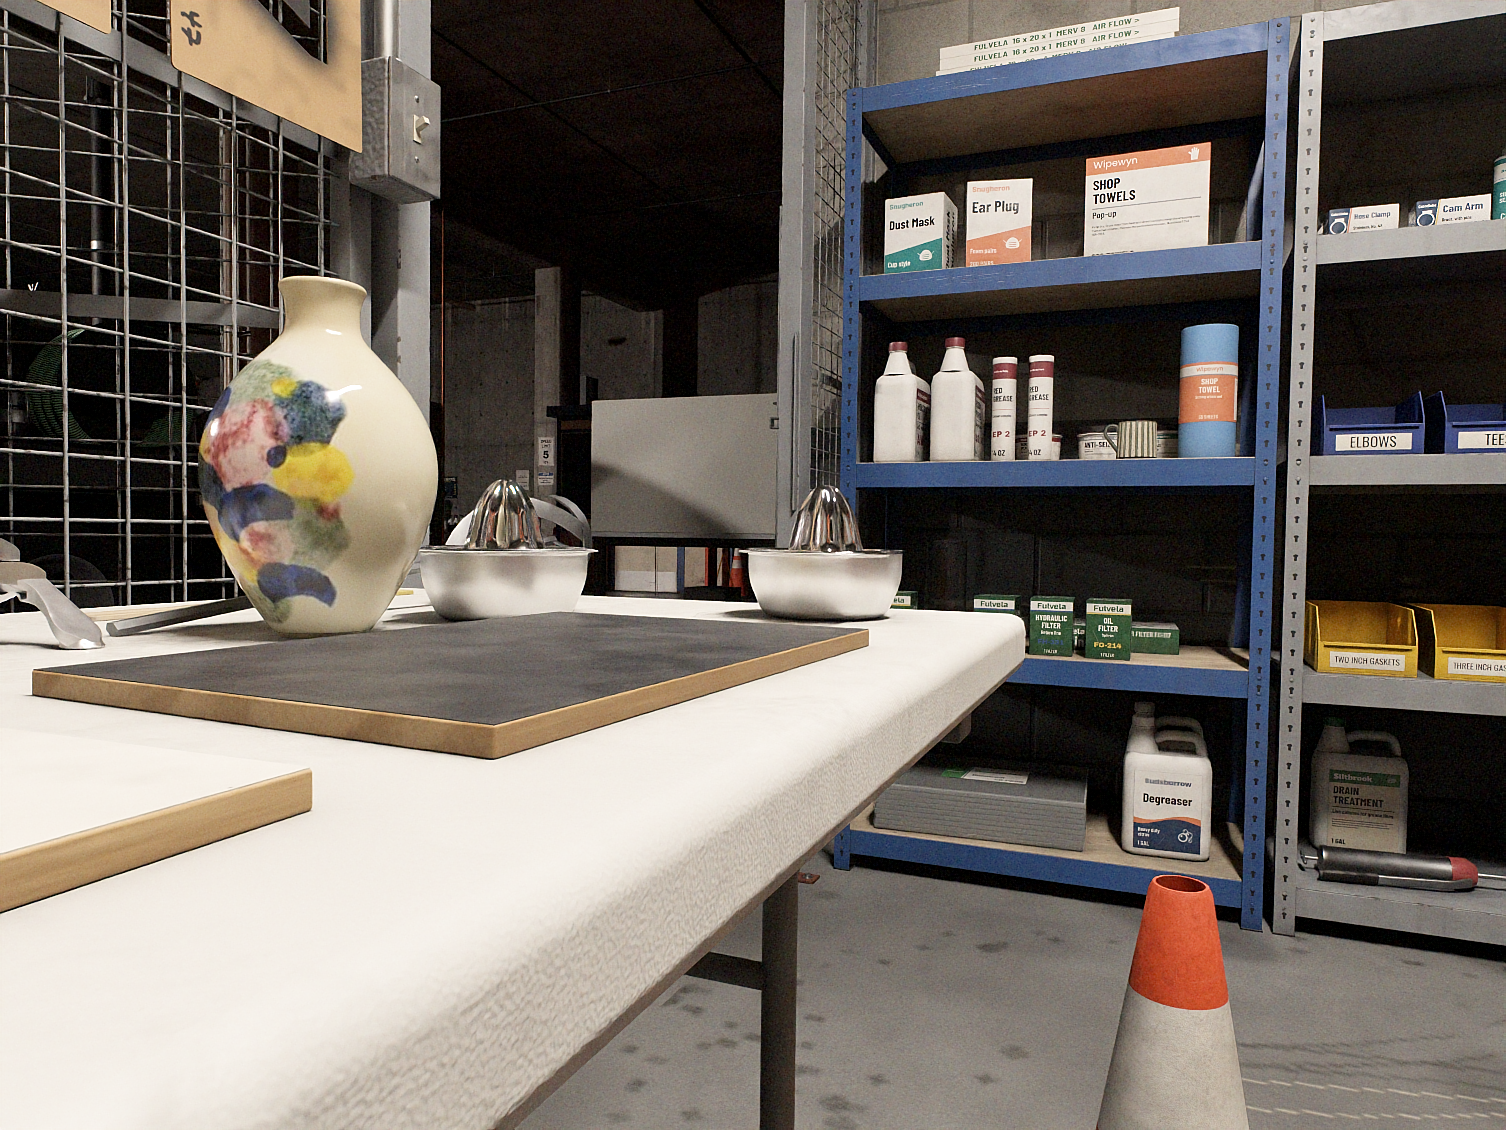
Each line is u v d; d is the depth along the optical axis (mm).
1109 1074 862
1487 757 2255
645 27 8896
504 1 8489
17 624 578
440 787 227
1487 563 2245
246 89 840
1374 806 2187
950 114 2402
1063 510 2594
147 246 16123
